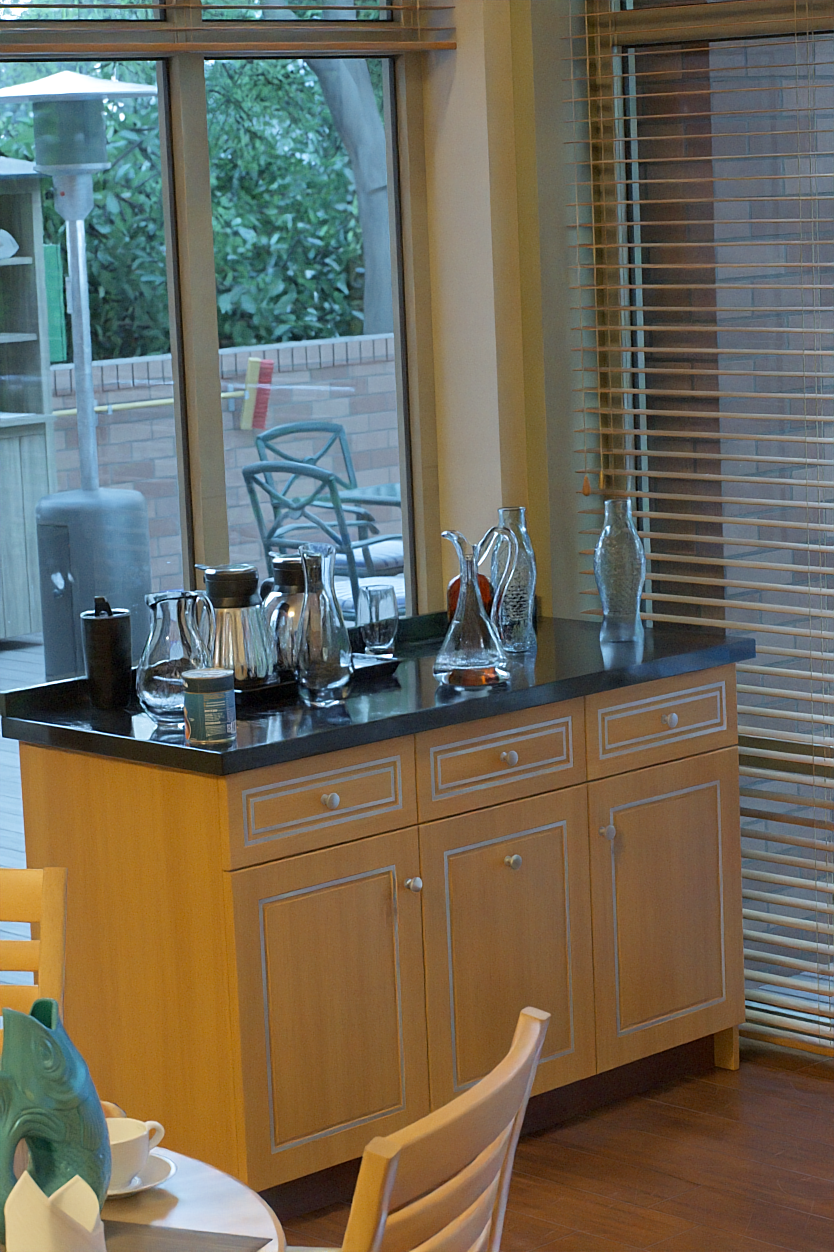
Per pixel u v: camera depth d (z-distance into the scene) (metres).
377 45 6.129
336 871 5.304
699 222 6.100
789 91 6.595
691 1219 5.305
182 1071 5.299
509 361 6.369
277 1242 3.216
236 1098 5.203
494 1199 3.135
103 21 5.825
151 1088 5.370
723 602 6.217
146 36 5.866
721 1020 6.075
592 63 6.388
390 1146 2.787
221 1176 3.436
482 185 6.302
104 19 5.827
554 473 6.404
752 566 6.123
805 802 6.116
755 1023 6.433
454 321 6.414
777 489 6.670
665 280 6.573
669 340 6.588
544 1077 5.721
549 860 5.685
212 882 5.169
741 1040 6.361
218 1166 5.262
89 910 5.431
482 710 5.489
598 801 5.767
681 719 5.918
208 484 6.062
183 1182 3.420
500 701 5.520
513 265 6.355
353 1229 2.797
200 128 5.976
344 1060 5.354
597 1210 5.372
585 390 6.382
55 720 5.433
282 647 5.712
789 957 6.829
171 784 5.213
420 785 5.432
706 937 6.023
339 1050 5.344
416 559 6.522
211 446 6.060
